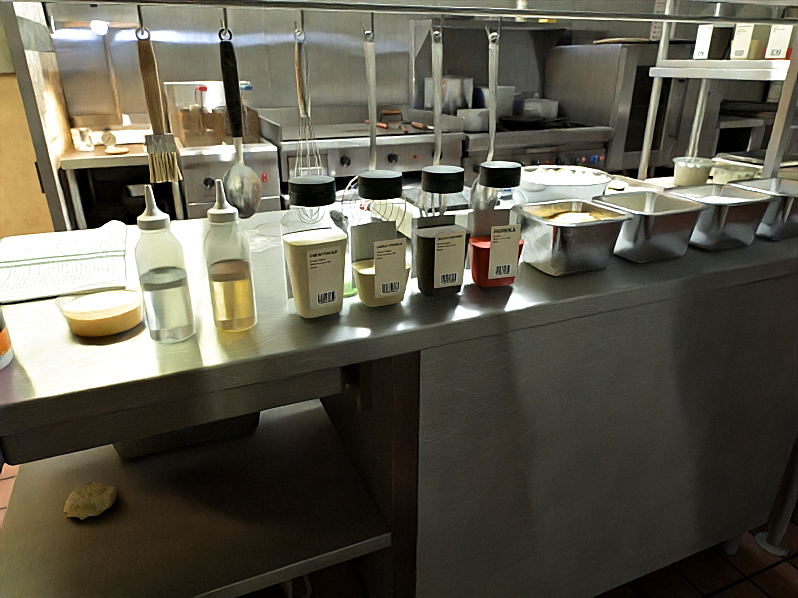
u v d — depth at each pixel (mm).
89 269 1007
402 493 921
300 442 1176
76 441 811
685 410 1146
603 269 1019
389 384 844
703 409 1169
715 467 1271
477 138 2824
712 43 1599
